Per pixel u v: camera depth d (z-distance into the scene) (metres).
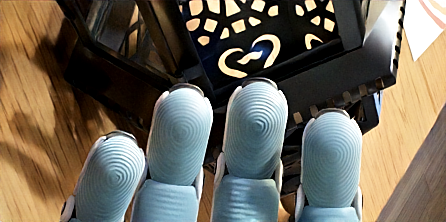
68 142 0.429
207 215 0.506
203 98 0.245
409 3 0.771
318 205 0.253
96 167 0.229
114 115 0.458
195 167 0.248
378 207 0.671
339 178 0.248
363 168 0.661
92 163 0.230
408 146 0.729
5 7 0.410
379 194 0.676
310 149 0.247
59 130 0.426
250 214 0.255
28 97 0.413
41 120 0.417
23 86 0.412
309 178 0.251
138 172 0.231
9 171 0.398
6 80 0.404
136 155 0.230
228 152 0.255
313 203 0.254
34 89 0.417
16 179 0.400
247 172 0.254
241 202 0.255
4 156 0.397
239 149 0.252
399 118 0.723
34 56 0.420
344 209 0.253
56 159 0.421
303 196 0.257
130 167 0.229
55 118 0.425
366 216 0.654
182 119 0.239
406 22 0.760
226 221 0.256
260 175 0.255
